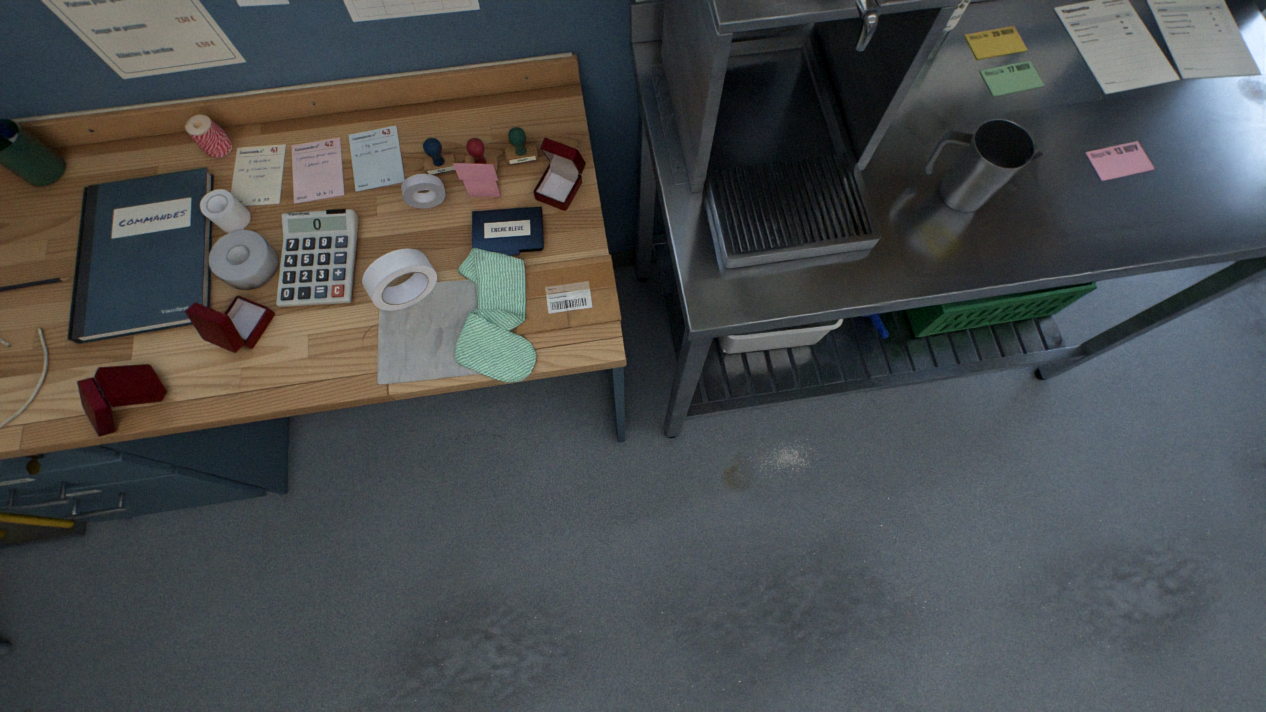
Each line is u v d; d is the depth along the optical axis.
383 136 1.173
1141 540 1.714
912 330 1.678
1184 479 1.770
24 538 1.663
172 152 1.161
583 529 1.716
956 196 1.008
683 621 1.640
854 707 1.576
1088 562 1.694
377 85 1.144
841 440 1.802
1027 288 1.014
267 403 1.003
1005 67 1.133
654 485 1.757
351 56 1.098
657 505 1.739
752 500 1.745
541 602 1.654
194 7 0.969
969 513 1.736
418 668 1.600
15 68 1.018
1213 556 1.701
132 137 1.167
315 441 1.794
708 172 1.019
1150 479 1.769
